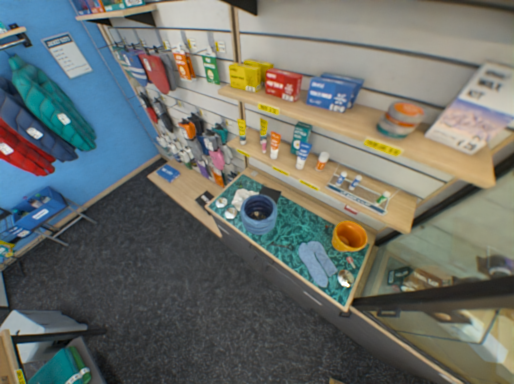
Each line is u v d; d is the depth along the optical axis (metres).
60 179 1.786
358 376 1.112
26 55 1.195
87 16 0.861
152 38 0.917
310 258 0.809
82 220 2.033
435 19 0.319
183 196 1.795
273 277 1.252
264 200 0.884
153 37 0.906
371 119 0.466
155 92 1.335
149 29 0.881
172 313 1.411
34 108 1.098
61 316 1.354
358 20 0.397
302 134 0.674
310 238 0.875
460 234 0.570
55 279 1.614
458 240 0.588
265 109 0.559
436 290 0.380
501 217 0.456
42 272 1.660
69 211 2.006
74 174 1.872
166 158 2.553
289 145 0.815
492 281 0.275
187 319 1.381
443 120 0.366
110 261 1.707
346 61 0.471
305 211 0.973
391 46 0.392
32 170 1.244
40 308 1.455
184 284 1.547
